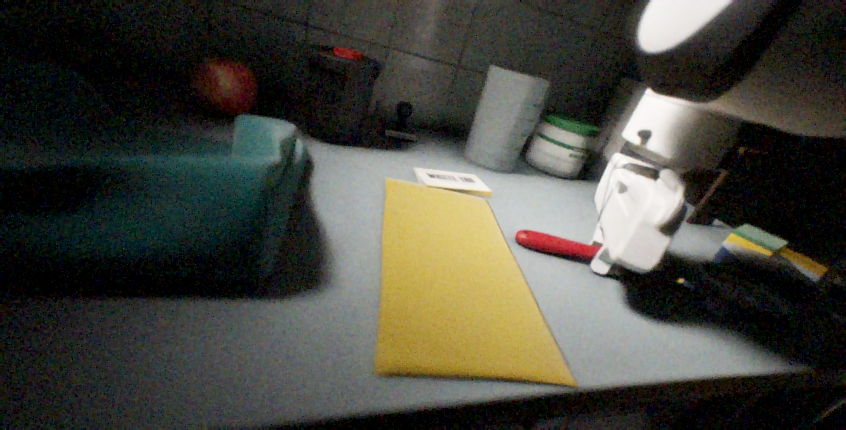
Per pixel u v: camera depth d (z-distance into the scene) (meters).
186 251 0.226
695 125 0.326
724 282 0.480
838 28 0.205
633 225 0.322
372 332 0.256
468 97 0.793
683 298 0.428
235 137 0.370
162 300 0.233
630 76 0.772
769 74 0.220
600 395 0.277
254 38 0.629
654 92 0.267
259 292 0.260
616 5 0.778
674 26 0.228
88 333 0.204
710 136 0.327
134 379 0.189
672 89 0.246
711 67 0.219
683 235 0.631
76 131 0.358
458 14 0.700
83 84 0.396
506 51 0.764
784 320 0.450
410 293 0.298
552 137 0.707
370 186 0.461
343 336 0.246
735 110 0.257
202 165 0.227
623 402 0.295
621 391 0.283
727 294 0.428
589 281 0.403
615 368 0.292
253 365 0.211
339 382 0.216
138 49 0.596
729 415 0.515
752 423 0.688
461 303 0.306
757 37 0.203
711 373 0.321
